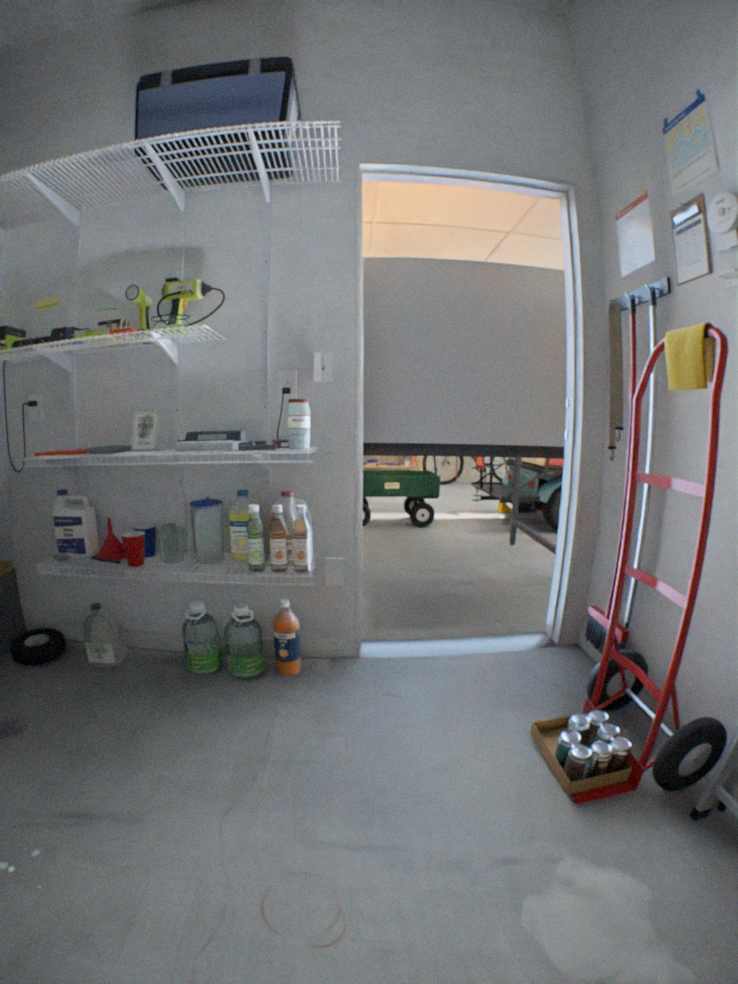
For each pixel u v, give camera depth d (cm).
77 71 127.2
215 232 145.5
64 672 147.3
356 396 157.7
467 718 132.2
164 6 121.8
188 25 125.2
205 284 138.3
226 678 156.2
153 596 170.7
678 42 75.6
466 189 257.5
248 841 83.7
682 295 106.6
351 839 85.8
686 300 105.2
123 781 97.7
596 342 154.1
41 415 154.8
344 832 87.9
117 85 130.2
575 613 174.3
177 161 118.8
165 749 113.5
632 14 88.2
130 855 74.5
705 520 78.7
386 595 242.8
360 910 66.5
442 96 135.0
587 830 80.9
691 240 97.0
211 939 57.5
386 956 56.0
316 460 161.6
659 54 84.6
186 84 103.4
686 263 101.4
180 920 60.6
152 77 102.4
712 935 46.4
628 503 109.0
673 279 109.4
